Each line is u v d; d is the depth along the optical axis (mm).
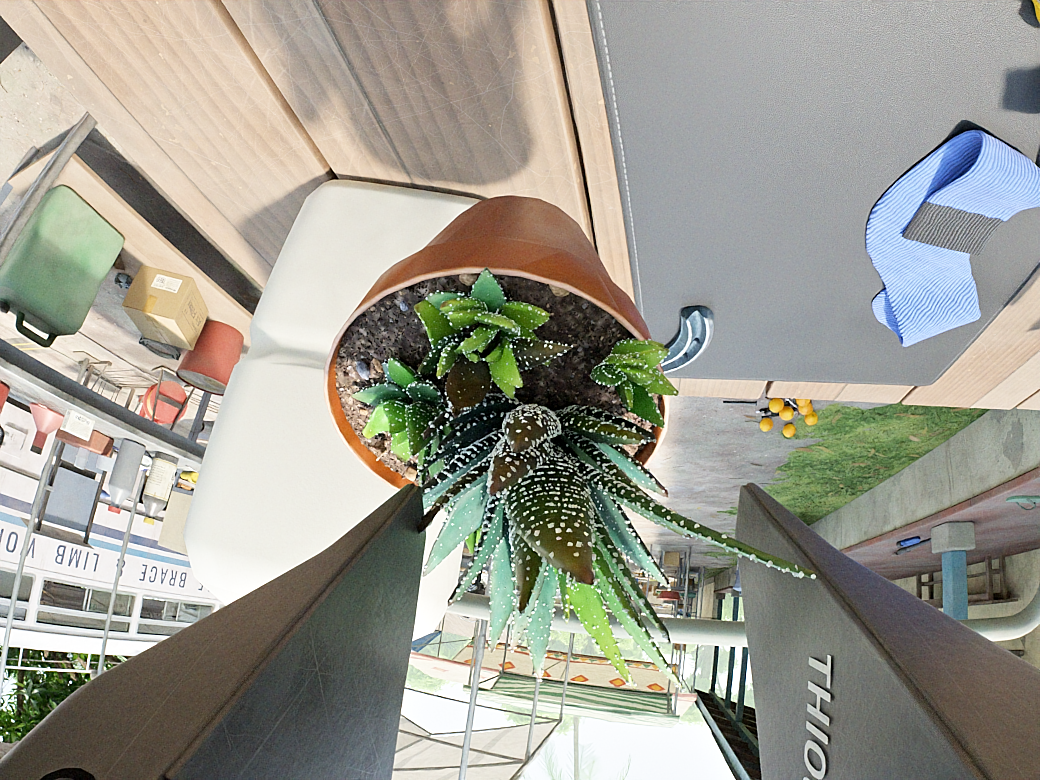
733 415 2381
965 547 2180
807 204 233
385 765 71
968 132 160
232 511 187
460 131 229
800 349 364
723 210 250
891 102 166
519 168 249
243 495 191
